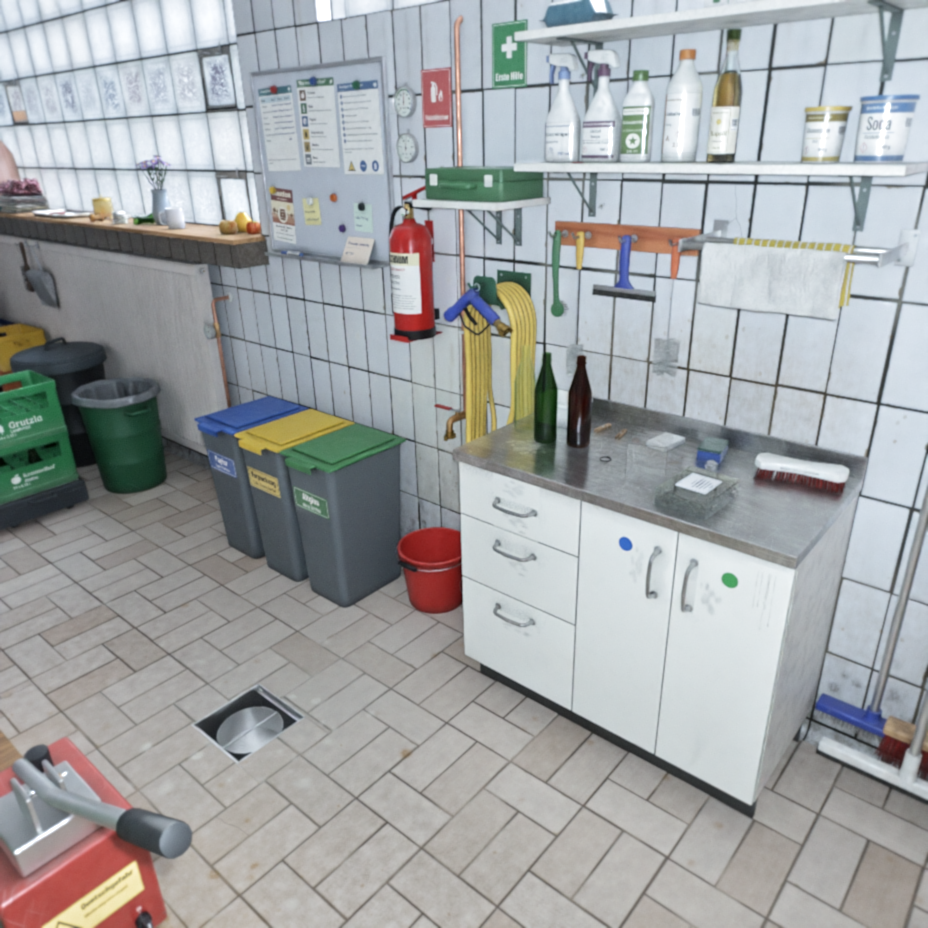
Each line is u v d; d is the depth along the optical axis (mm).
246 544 3227
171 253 3452
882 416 1819
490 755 2183
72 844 1066
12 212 4534
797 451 1971
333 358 3156
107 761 2191
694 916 1721
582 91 2050
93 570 3180
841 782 2068
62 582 3097
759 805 2002
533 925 1709
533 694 2380
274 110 2873
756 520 1699
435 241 2573
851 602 2023
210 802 2046
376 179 2643
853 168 1499
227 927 1719
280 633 2746
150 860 1157
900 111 1487
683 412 2169
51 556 3296
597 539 1910
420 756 2185
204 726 2357
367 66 2502
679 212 1983
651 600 1860
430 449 2942
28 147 4690
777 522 1688
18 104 4603
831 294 1591
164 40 3418
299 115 2793
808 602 1768
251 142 3045
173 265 3508
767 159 1800
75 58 3974
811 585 1746
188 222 3788
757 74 1755
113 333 4174
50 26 4037
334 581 2848
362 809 2015
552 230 2255
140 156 3871
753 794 1852
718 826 1944
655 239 2032
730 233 1914
